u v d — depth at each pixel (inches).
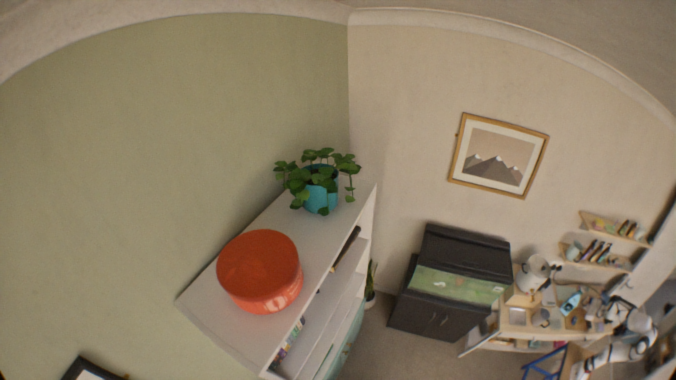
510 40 25.35
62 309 5.10
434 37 32.08
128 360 9.83
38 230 4.44
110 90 8.73
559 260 39.44
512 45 25.84
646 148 13.54
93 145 8.51
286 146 30.26
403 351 58.78
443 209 50.32
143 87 11.13
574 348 23.61
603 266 25.99
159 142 13.73
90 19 4.86
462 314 45.60
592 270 33.46
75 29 4.20
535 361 35.77
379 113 45.21
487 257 41.73
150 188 13.66
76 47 5.02
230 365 25.00
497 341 47.58
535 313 35.81
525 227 41.48
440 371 50.13
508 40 25.56
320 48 31.49
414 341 61.36
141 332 12.18
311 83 31.99
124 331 10.42
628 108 14.87
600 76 17.22
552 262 40.63
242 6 16.09
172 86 13.43
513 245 45.39
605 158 23.11
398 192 53.68
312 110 34.24
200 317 14.95
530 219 39.90
